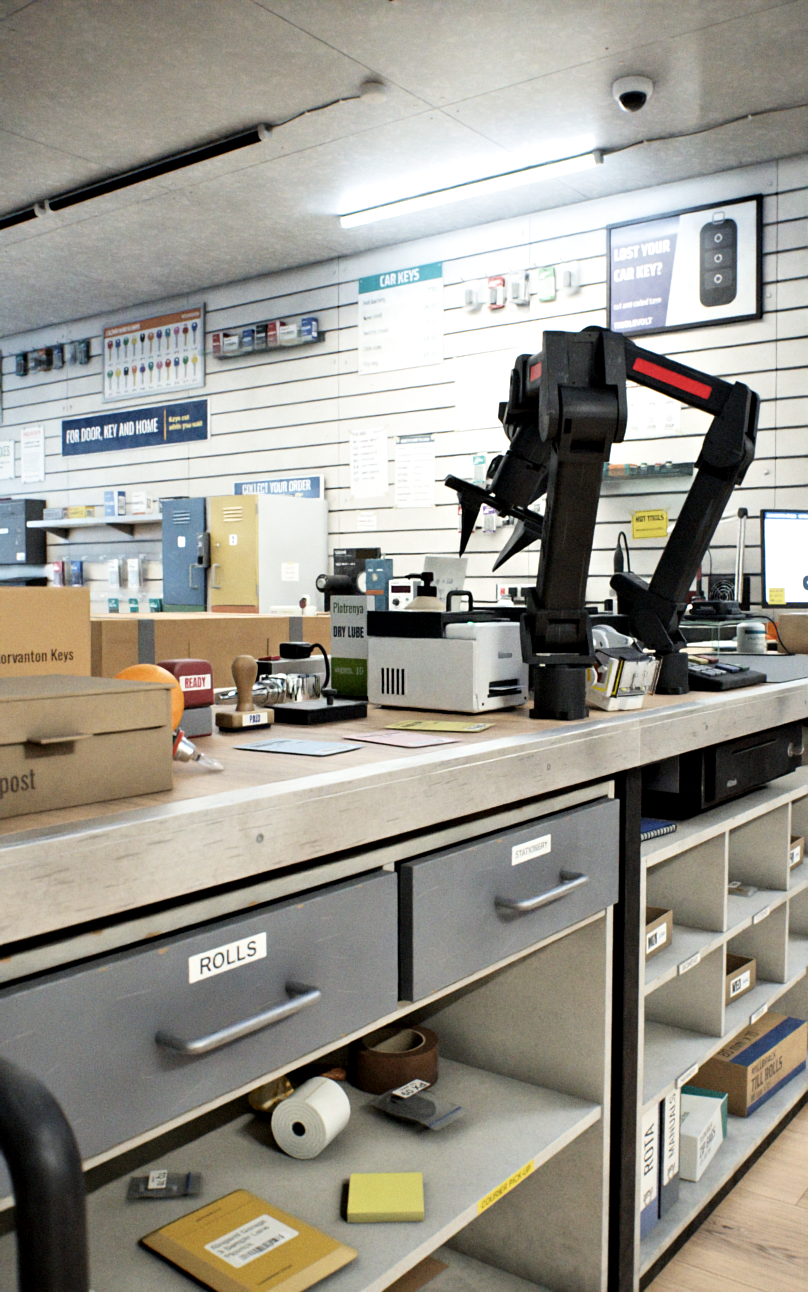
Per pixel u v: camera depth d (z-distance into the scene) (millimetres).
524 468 1435
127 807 763
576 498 1215
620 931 1357
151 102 3353
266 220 4454
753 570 3915
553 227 4325
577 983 1359
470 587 4620
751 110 3407
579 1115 1317
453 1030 1473
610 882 1300
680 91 3281
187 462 5593
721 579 3822
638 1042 1416
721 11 2814
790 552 3442
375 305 4847
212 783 861
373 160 3829
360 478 4939
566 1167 1379
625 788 1346
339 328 4991
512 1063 1420
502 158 3811
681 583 1594
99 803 776
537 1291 1395
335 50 3034
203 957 787
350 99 3324
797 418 3802
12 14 2814
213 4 2783
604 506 4246
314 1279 978
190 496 5589
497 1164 1202
